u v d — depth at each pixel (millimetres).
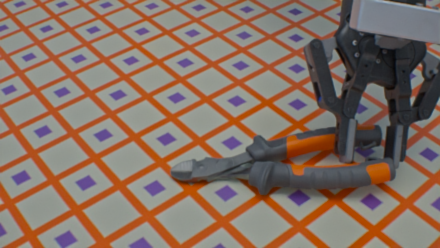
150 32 651
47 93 567
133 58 611
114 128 524
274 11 684
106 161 491
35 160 493
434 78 455
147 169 483
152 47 627
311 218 439
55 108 548
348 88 454
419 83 571
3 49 632
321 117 532
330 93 448
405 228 429
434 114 533
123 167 485
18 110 547
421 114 453
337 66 595
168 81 578
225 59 607
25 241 425
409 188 461
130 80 581
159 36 644
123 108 546
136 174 479
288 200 454
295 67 594
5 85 579
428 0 708
